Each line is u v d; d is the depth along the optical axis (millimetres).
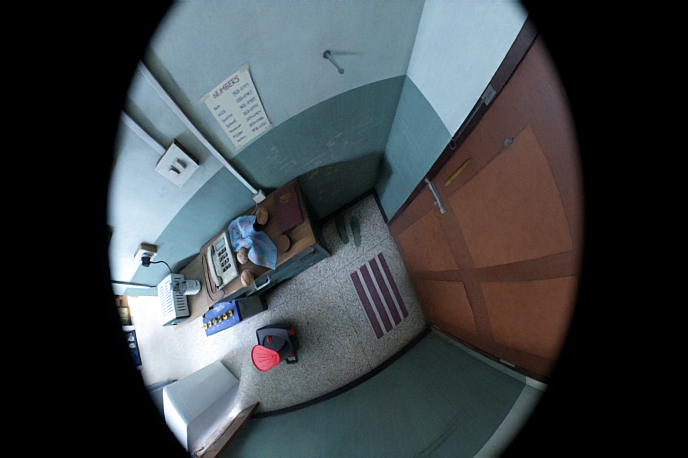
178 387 496
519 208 285
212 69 221
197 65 186
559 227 151
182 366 1064
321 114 559
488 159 362
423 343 1166
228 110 330
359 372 1246
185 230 514
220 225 686
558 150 123
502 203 349
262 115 419
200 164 379
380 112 714
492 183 371
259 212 671
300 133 580
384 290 1431
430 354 978
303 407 1068
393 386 912
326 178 969
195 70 189
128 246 242
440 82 425
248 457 486
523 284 296
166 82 146
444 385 635
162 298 498
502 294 403
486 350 525
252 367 1215
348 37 352
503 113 254
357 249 1531
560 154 119
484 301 522
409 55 480
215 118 318
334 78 456
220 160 421
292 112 482
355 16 302
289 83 391
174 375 981
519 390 235
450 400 515
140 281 401
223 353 1220
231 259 637
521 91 175
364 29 345
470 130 393
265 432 785
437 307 1021
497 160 326
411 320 1360
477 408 356
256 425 877
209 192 490
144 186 228
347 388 1145
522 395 205
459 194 547
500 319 419
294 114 493
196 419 436
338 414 874
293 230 708
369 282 1451
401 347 1298
